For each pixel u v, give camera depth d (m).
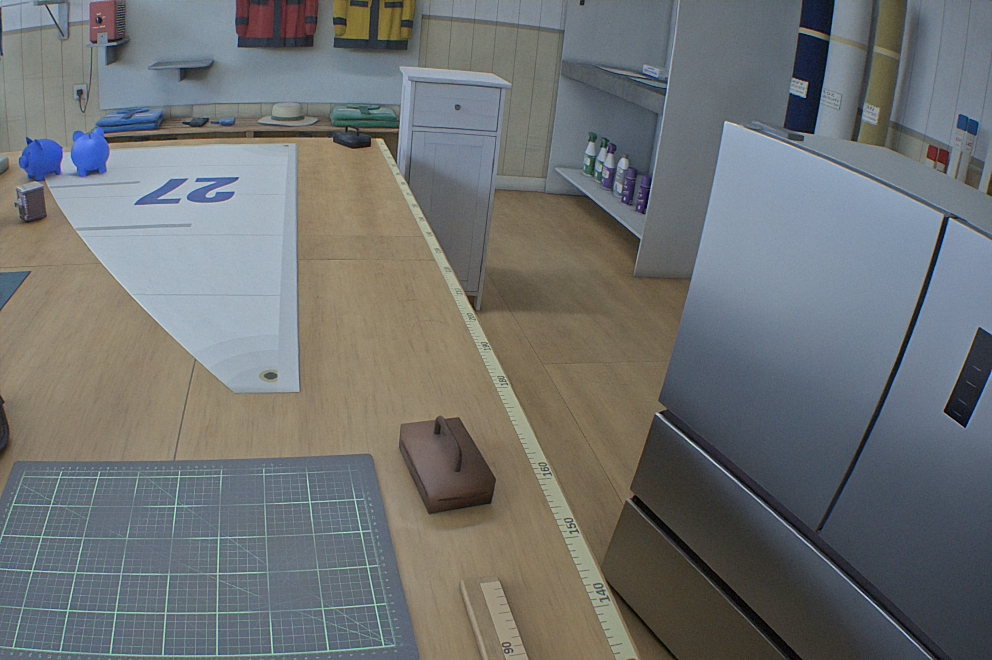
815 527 0.872
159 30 3.336
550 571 0.651
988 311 0.573
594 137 3.803
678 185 2.810
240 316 1.090
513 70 3.739
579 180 3.807
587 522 1.587
